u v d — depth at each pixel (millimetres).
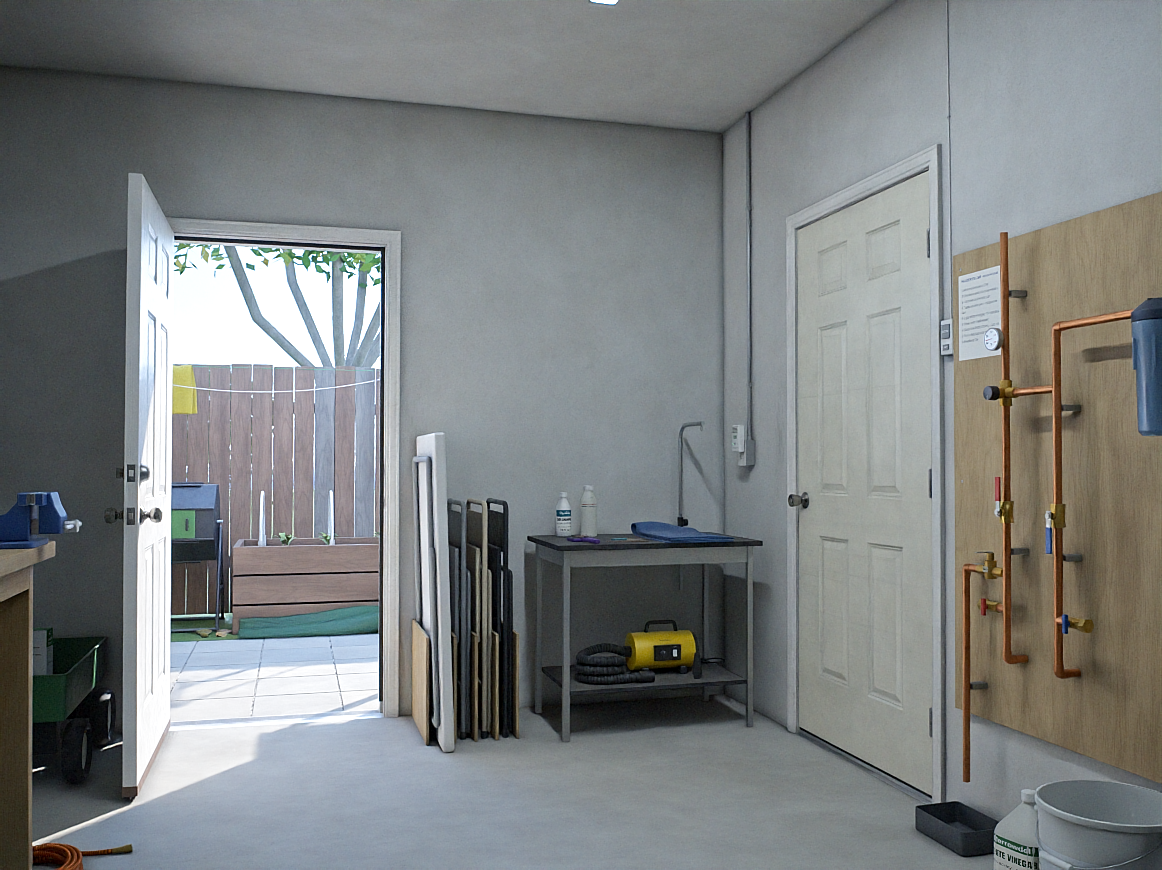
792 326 4187
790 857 2833
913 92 3386
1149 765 2399
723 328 4894
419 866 2768
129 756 3270
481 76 4186
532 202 4640
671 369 4814
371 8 3548
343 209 4401
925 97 3321
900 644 3453
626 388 4749
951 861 2796
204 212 4239
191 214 4225
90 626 4083
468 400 4538
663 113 4635
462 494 4522
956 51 3162
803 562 4108
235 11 3564
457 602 4078
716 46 3879
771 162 4408
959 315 3117
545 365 4641
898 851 2872
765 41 3830
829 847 2906
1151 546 2403
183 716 4386
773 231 4386
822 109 3979
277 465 7298
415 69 4109
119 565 4119
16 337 4028
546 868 2758
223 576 7179
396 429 4430
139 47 3869
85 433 4093
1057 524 2604
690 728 4219
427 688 3962
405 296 4469
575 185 4699
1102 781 2327
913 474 3378
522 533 4595
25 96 4053
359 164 4424
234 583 6474
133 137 4166
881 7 3533
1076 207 2669
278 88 4312
